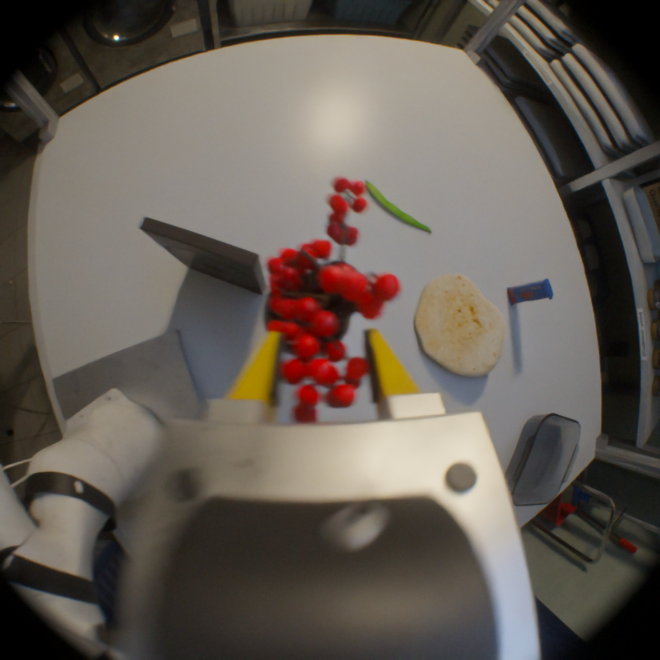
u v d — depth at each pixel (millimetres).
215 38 891
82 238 390
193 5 590
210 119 433
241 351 440
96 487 203
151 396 398
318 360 89
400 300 483
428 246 495
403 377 86
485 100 549
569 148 634
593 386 589
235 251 257
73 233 385
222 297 436
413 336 486
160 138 416
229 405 74
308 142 463
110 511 207
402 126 497
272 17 916
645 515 461
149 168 413
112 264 403
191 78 423
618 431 838
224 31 921
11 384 904
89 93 792
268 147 451
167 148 419
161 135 416
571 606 370
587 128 428
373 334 107
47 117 309
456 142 519
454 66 540
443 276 473
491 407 514
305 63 466
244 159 444
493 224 525
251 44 445
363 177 478
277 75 455
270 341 105
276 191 453
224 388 434
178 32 724
